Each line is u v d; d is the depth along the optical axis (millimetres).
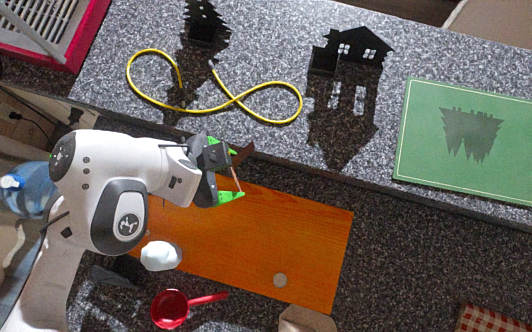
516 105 855
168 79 871
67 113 1732
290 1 923
